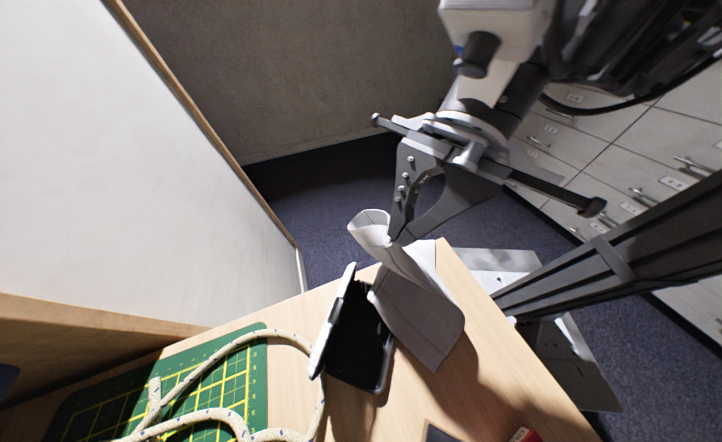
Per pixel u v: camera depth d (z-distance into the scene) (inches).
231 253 16.64
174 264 10.74
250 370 7.73
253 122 60.58
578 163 35.13
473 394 7.04
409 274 6.52
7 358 5.82
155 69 14.57
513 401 6.86
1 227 5.41
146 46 13.98
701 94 22.07
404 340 7.99
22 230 5.78
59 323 5.63
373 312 9.05
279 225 33.75
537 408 6.71
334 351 7.16
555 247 41.94
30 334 5.46
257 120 60.60
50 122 7.30
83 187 7.70
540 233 44.55
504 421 6.54
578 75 5.44
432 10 56.61
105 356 7.95
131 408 7.06
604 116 30.17
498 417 6.62
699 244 6.31
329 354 6.79
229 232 17.44
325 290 9.89
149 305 8.72
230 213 18.73
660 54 5.44
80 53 9.27
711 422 23.75
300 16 47.26
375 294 8.26
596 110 7.11
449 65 71.24
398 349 8.08
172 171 12.93
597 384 14.22
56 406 7.22
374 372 7.57
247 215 22.43
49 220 6.44
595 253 9.54
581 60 5.35
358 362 7.80
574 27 4.10
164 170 12.26
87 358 7.54
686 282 7.39
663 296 30.02
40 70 7.48
